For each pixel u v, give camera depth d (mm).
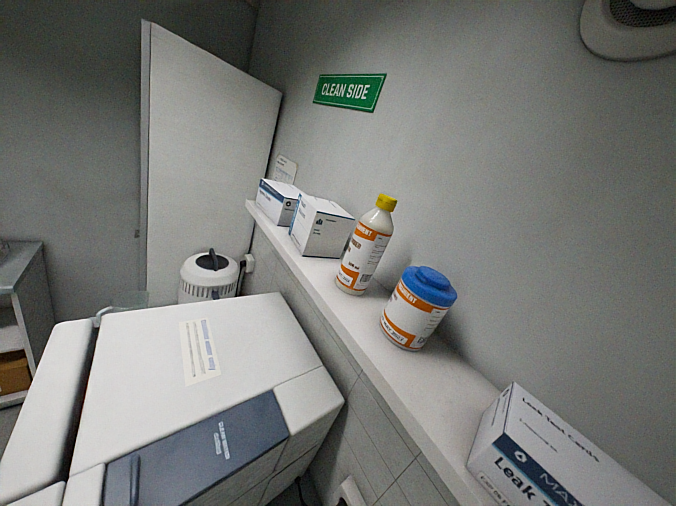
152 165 811
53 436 359
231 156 947
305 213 522
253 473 455
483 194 381
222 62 783
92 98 1048
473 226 392
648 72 256
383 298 484
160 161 819
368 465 557
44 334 1242
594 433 283
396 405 281
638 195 260
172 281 1066
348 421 614
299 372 608
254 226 1206
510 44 356
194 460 389
